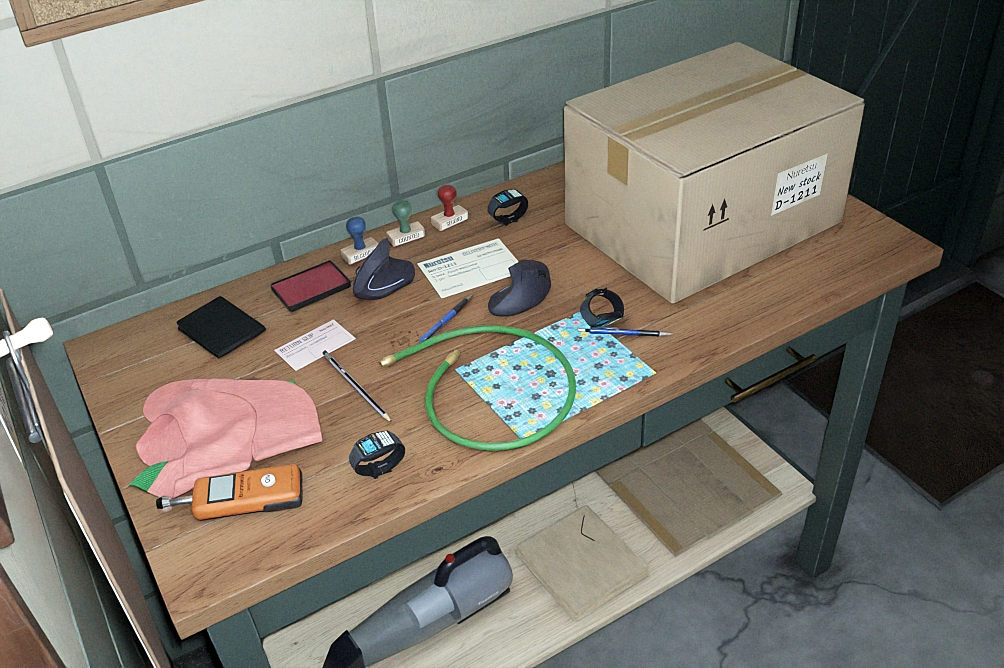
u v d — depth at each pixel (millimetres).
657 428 1466
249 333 1472
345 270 1604
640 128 1459
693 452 2083
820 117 1456
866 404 1785
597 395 1344
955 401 2495
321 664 1743
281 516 1208
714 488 2002
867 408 1796
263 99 1463
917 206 2754
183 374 1424
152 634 766
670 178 1372
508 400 1345
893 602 2051
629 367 1384
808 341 1564
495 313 1486
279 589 1157
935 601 2047
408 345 1449
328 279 1569
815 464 2363
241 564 1154
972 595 2052
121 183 1417
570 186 1612
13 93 1269
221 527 1199
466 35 1591
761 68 1592
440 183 1728
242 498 1199
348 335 1472
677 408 1466
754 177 1441
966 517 2213
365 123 1581
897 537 2181
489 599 1777
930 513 2228
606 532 1904
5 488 721
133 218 1456
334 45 1477
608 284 1539
